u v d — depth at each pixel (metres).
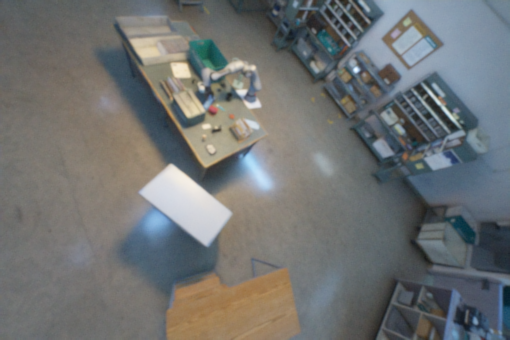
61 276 1.772
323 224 3.196
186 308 1.301
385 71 3.761
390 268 3.403
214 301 1.379
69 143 2.209
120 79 2.769
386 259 3.449
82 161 2.190
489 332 2.517
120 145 2.419
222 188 2.736
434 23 3.167
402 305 3.010
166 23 2.473
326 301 2.693
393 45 3.682
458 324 2.294
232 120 2.321
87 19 2.940
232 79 3.687
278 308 1.531
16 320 1.574
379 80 3.810
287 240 2.821
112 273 1.919
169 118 2.585
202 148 2.014
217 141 2.121
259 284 1.545
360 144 4.548
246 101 2.655
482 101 3.160
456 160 2.973
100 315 1.773
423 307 2.658
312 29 4.163
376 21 3.565
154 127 2.690
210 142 2.081
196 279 1.975
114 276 1.916
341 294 2.827
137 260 2.038
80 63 2.627
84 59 2.672
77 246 1.895
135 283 1.959
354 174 4.026
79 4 2.988
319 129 4.151
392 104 3.968
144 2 3.559
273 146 3.433
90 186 2.128
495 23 2.730
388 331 2.679
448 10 2.995
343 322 2.671
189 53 2.352
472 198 3.853
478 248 3.473
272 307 1.516
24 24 2.534
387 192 4.235
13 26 2.468
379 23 3.702
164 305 1.982
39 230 1.833
